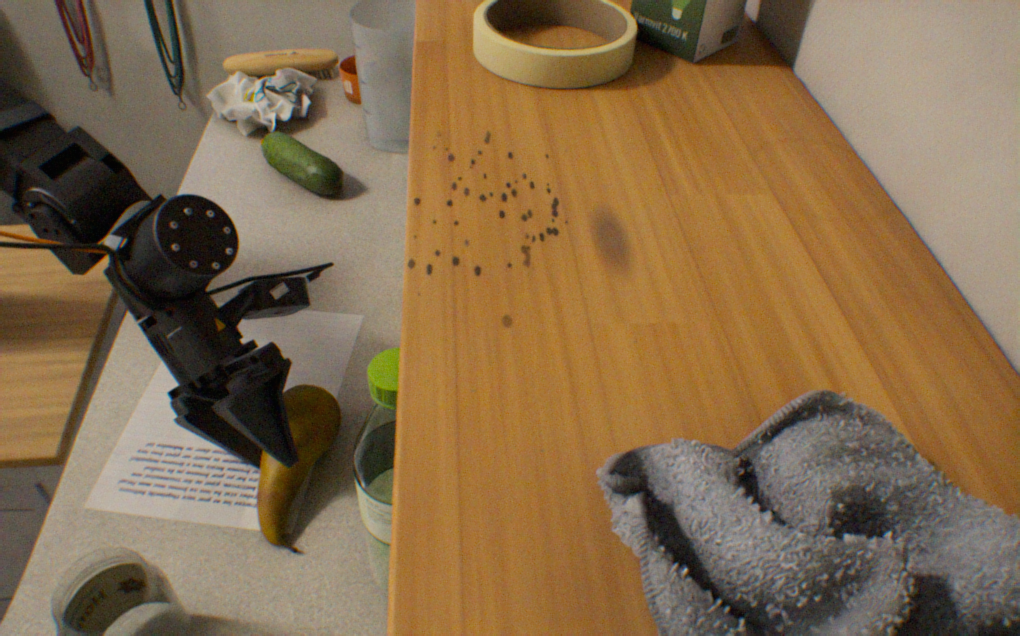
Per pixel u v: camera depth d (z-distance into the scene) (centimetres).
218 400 58.6
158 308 54.2
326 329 76.3
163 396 68.8
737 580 16.2
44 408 73.8
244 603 54.9
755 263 29.0
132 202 56.1
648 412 23.2
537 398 23.4
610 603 18.7
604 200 31.6
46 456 69.7
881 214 32.0
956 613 16.8
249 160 98.4
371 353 74.2
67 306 84.7
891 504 19.2
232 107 104.1
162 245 49.9
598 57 38.2
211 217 53.3
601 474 19.1
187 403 60.1
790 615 16.4
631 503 18.1
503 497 20.7
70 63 188.4
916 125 31.3
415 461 21.4
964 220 28.4
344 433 66.9
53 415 73.3
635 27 40.6
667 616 15.5
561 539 19.9
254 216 89.6
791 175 33.9
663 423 23.0
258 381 55.3
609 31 43.2
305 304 63.5
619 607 18.6
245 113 104.7
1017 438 23.2
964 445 22.9
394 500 20.6
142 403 68.0
